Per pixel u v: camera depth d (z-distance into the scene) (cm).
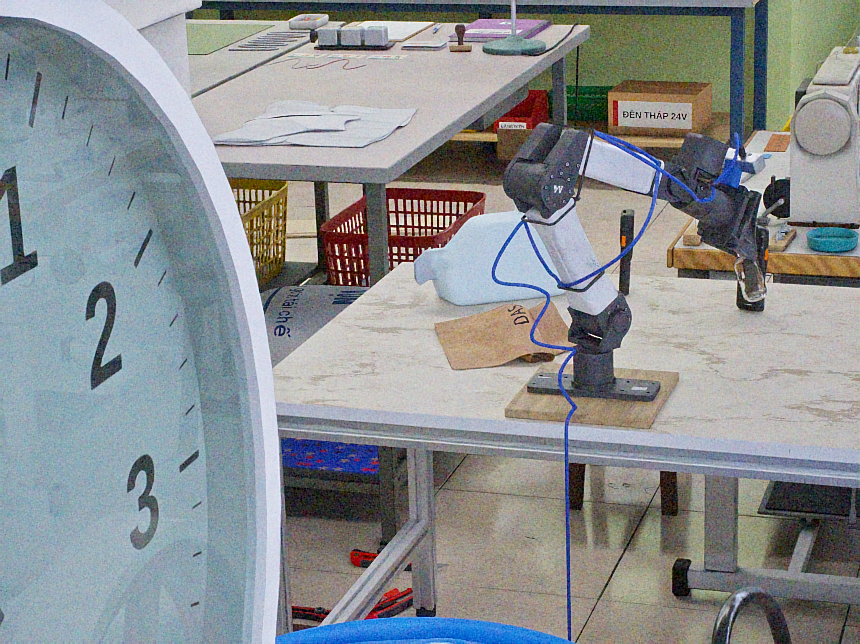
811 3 813.8
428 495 394.6
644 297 357.8
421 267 355.9
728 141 780.3
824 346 327.8
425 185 759.2
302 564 430.7
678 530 440.7
